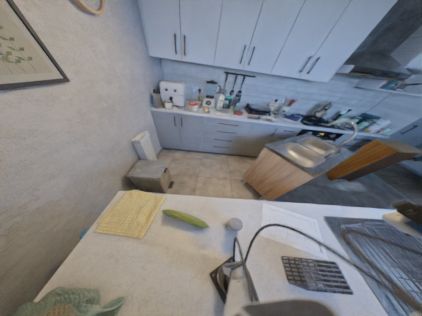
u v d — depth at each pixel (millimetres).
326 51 1130
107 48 758
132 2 895
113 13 759
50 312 243
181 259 378
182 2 927
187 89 1709
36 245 568
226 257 395
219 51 1153
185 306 307
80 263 345
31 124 487
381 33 1089
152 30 1053
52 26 499
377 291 372
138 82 1122
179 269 359
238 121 1514
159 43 1120
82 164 723
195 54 1177
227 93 1737
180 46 1133
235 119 1474
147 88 1291
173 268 360
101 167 865
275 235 466
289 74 1288
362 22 980
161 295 316
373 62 1136
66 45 555
